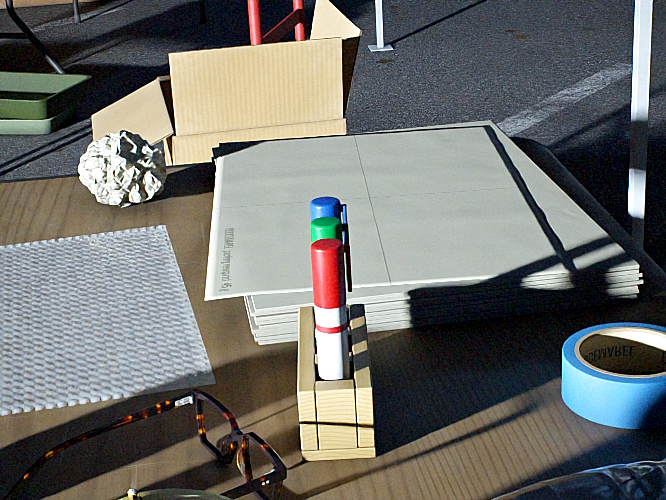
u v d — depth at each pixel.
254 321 1.070
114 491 0.866
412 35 5.435
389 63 5.003
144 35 5.711
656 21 5.442
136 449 0.916
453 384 0.981
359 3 6.128
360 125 4.240
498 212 1.222
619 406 0.902
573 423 0.918
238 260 1.145
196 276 1.205
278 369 1.020
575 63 4.853
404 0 6.139
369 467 0.877
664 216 3.333
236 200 1.293
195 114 2.021
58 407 0.980
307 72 2.023
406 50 5.189
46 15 6.252
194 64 1.978
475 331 1.065
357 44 2.040
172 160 2.133
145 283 1.195
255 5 2.546
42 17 6.211
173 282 1.194
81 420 0.959
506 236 1.165
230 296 1.074
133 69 5.129
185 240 1.293
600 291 1.092
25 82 4.594
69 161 4.039
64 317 1.134
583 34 5.289
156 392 0.994
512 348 1.033
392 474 0.868
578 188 1.375
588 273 1.085
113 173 1.356
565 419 0.924
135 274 1.217
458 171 1.340
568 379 0.932
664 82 4.539
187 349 1.062
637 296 1.112
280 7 6.137
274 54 1.997
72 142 4.230
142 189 1.367
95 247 1.287
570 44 5.139
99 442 0.928
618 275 1.090
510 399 0.955
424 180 1.320
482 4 5.957
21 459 0.911
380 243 1.165
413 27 5.578
